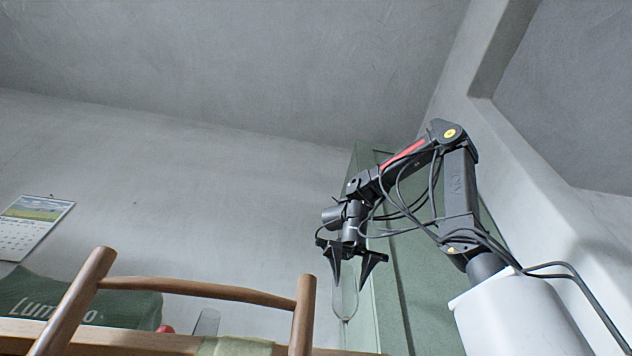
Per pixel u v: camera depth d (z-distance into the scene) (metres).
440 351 0.825
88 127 1.922
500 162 1.307
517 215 1.162
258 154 2.051
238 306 1.258
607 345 0.786
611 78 2.052
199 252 1.412
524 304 0.395
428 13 1.810
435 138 0.773
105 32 1.869
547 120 2.214
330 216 0.830
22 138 1.730
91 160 1.707
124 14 1.816
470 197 0.603
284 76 2.023
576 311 0.877
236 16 1.827
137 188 1.623
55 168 1.617
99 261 0.544
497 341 0.382
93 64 1.973
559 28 1.880
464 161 0.665
